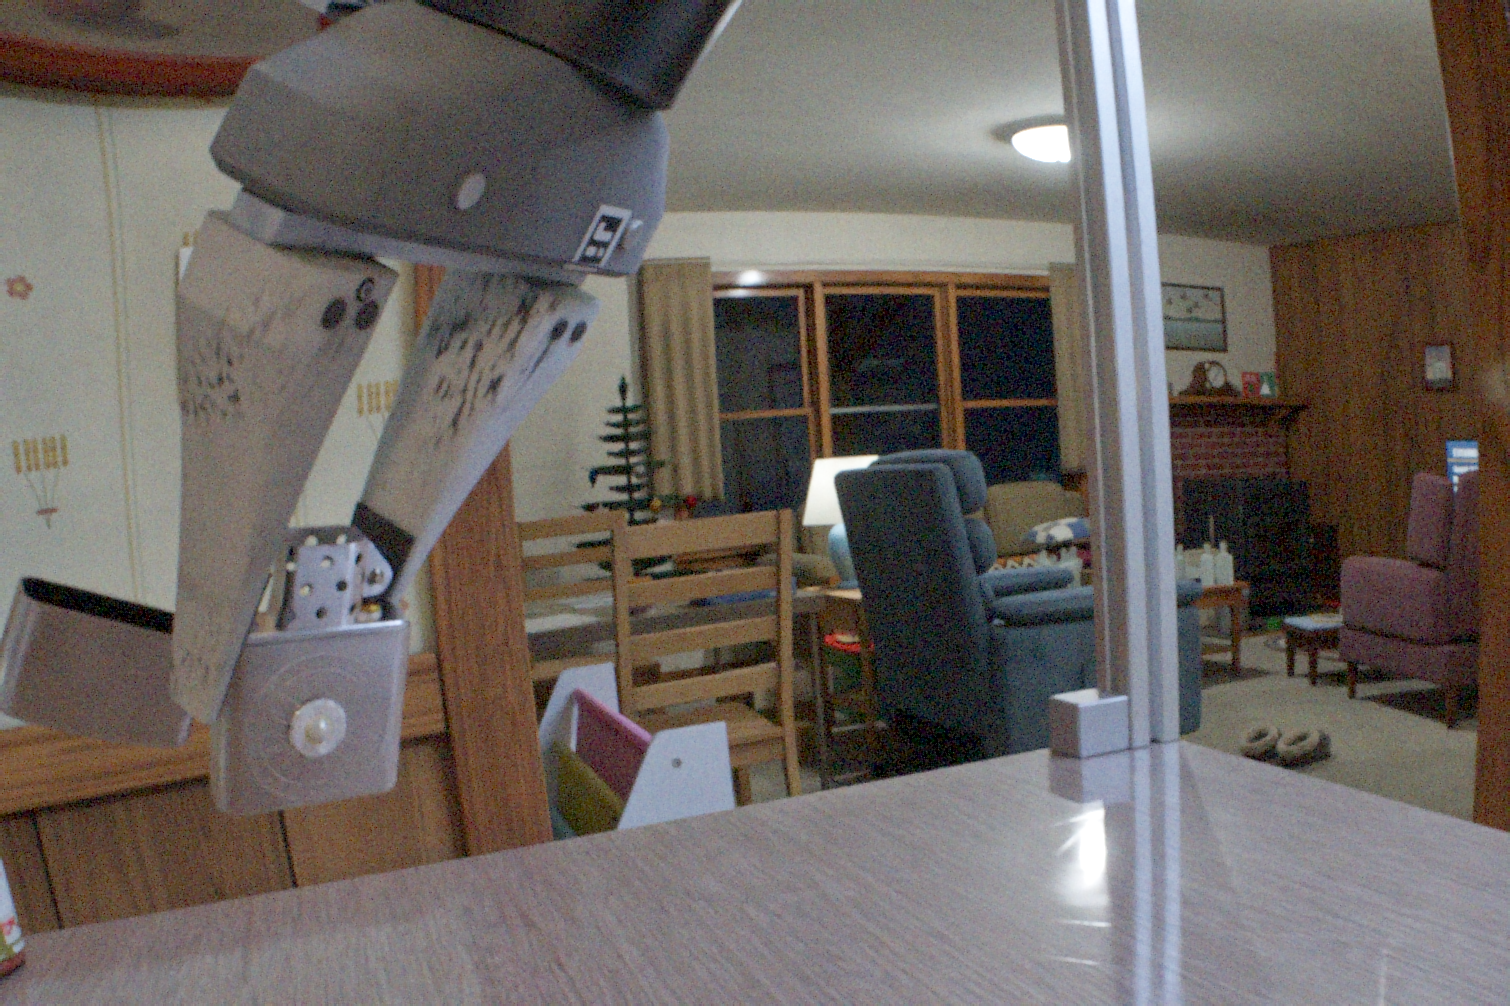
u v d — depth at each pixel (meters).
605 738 1.771
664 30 0.147
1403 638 4.371
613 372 5.610
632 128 0.167
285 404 0.137
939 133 4.521
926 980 0.463
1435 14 1.358
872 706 4.279
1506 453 1.468
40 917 0.664
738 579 2.620
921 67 3.613
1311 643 5.059
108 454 0.645
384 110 0.118
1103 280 0.731
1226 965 0.457
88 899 0.683
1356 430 7.218
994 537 6.374
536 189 0.154
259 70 0.116
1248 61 3.541
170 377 0.658
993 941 0.497
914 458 3.521
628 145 0.169
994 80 3.806
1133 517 0.763
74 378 0.622
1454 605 4.138
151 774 0.690
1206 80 3.794
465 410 0.198
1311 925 0.488
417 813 0.811
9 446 0.608
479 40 0.130
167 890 0.716
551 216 0.163
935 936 0.506
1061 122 4.384
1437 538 4.106
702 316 5.697
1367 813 0.629
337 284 0.131
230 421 0.137
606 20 0.139
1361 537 7.368
